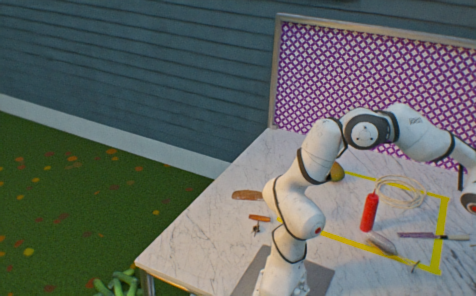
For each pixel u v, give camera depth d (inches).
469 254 67.04
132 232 113.60
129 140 146.57
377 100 88.91
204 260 64.27
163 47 122.90
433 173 87.27
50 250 107.08
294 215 50.37
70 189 129.49
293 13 100.69
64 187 130.29
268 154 91.93
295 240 52.74
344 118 50.09
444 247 68.33
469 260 65.89
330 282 60.90
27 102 163.91
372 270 63.61
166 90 129.34
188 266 63.15
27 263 103.01
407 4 88.75
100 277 99.99
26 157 144.43
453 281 62.09
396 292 60.11
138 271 101.87
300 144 96.20
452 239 69.62
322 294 58.66
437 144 46.91
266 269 57.53
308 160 49.88
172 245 66.87
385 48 83.70
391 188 82.20
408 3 88.59
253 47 109.17
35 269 101.45
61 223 116.00
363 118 45.89
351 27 83.97
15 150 148.14
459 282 61.93
